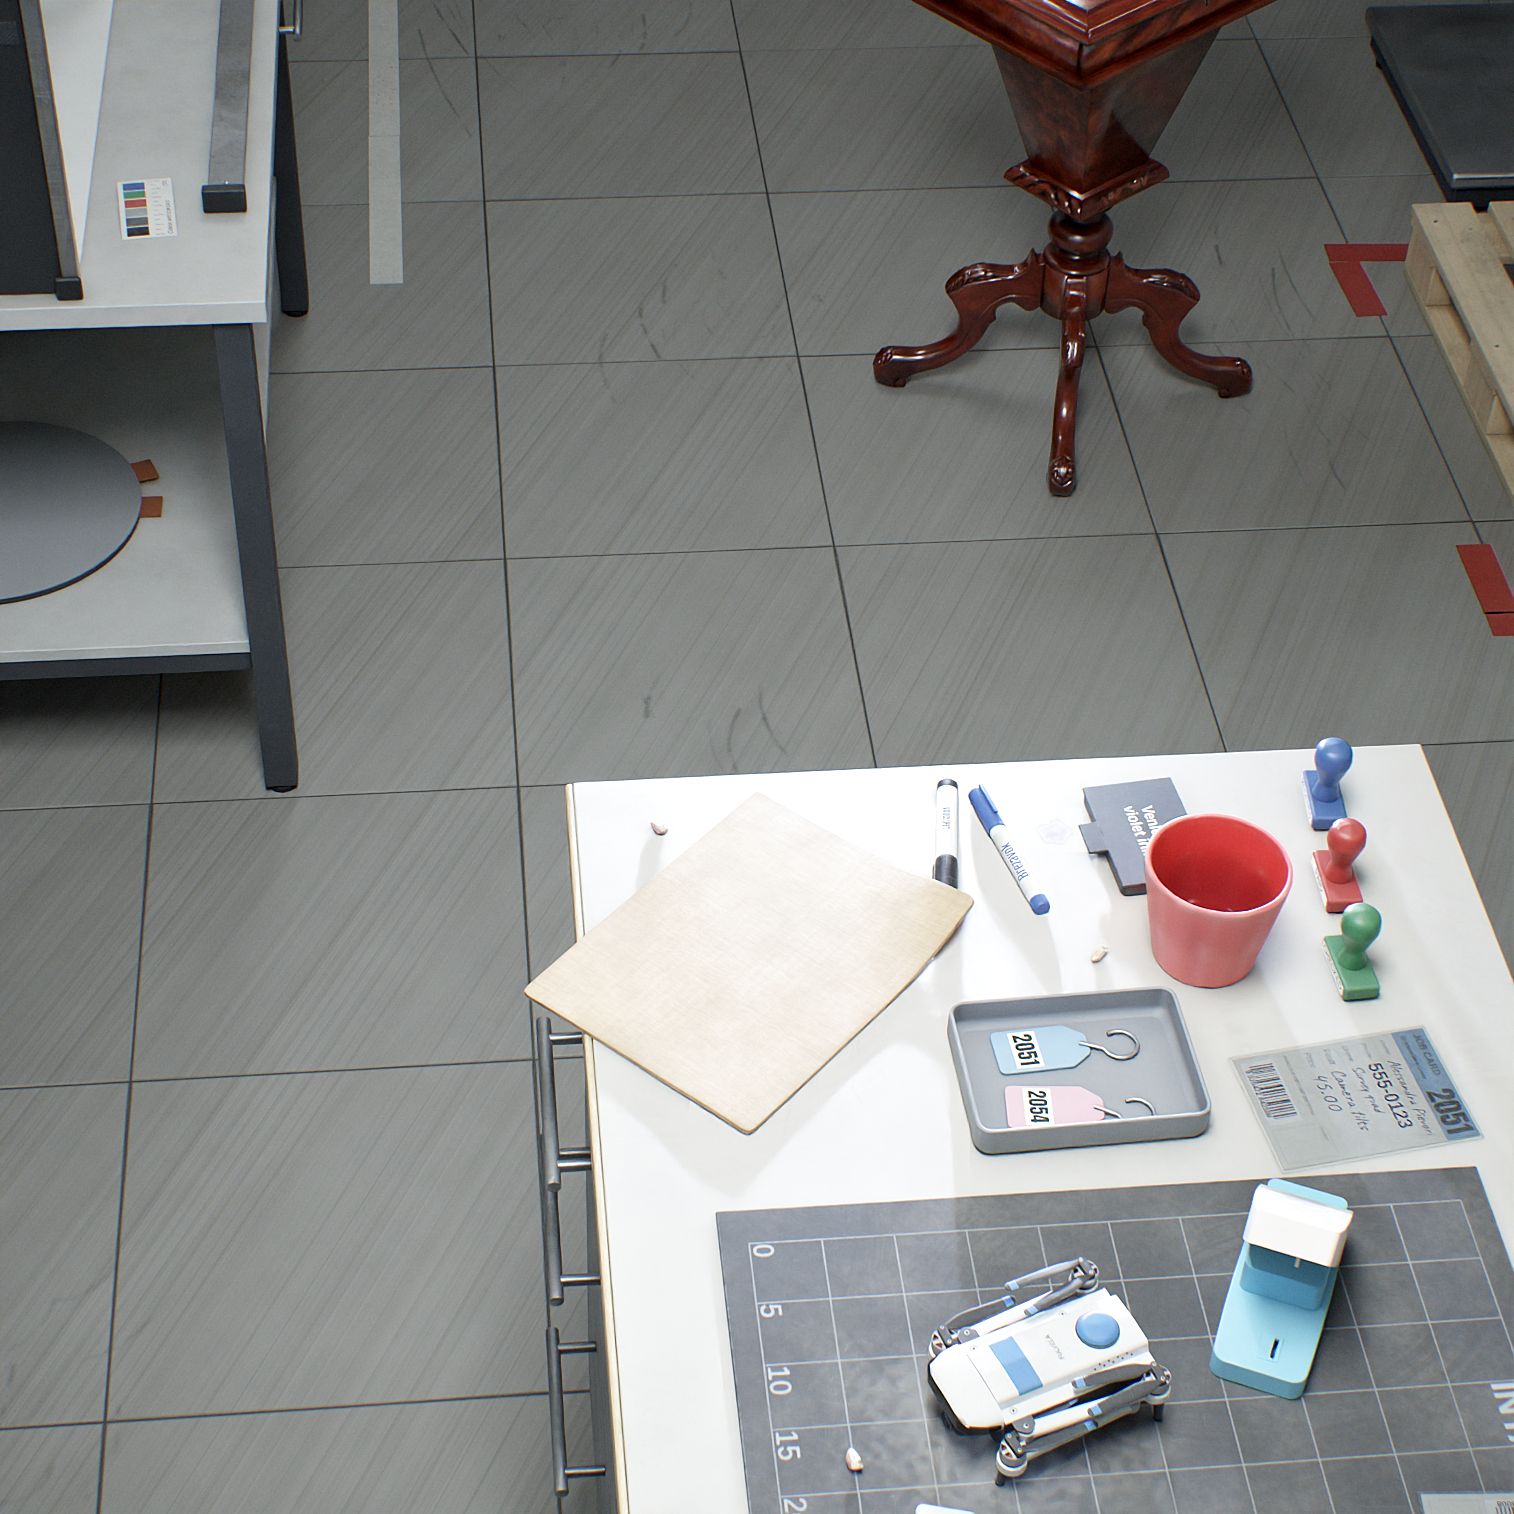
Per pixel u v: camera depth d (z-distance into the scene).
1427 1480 1.867
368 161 4.719
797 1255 1.984
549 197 4.655
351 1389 2.986
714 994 2.157
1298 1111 2.095
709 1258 1.985
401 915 3.481
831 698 3.791
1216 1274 1.982
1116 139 3.953
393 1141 3.227
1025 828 2.303
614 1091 2.092
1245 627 3.921
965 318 4.218
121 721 3.718
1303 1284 1.925
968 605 3.938
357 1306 3.063
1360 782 2.354
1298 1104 2.100
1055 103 3.891
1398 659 3.882
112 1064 3.297
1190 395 4.309
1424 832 2.313
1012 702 3.795
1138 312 4.466
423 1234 3.134
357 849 3.561
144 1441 2.934
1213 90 4.964
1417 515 4.112
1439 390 4.338
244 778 3.648
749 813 2.300
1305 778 2.333
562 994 2.155
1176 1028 2.135
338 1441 2.941
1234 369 4.272
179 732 3.706
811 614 3.915
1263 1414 1.901
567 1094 3.285
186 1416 2.959
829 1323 1.943
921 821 2.306
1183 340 4.414
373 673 3.800
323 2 5.097
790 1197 2.026
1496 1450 1.886
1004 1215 2.014
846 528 4.053
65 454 3.706
